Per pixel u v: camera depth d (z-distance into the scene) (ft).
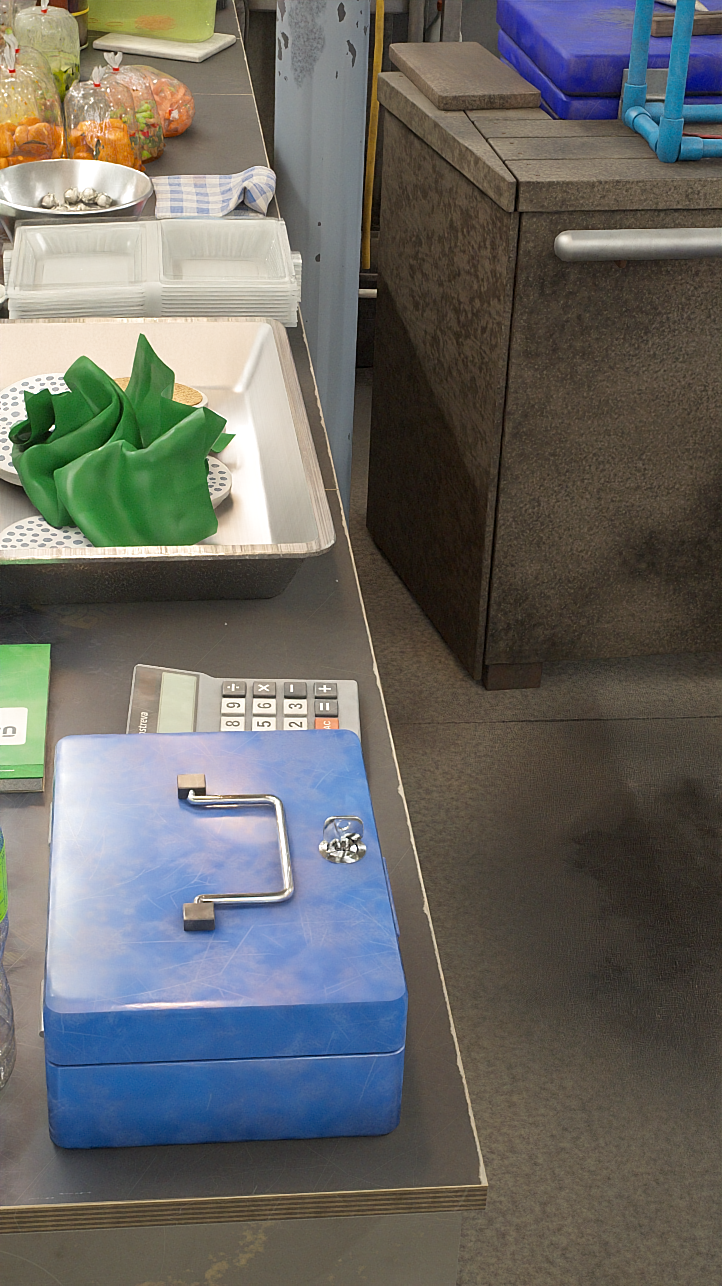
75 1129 3.307
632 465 9.878
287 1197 3.279
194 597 4.943
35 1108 3.422
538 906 8.926
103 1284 3.339
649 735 10.179
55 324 5.985
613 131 9.736
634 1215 7.360
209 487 5.379
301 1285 3.389
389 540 11.435
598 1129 7.736
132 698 4.415
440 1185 3.306
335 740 3.890
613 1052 8.118
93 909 3.408
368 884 3.499
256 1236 3.319
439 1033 3.626
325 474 5.617
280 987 3.253
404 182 10.440
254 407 5.903
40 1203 3.236
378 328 11.149
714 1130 7.756
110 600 4.920
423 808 9.544
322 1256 3.359
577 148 9.466
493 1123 7.741
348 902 3.453
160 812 3.660
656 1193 7.459
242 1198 3.270
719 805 9.664
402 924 3.894
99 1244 3.291
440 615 10.747
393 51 10.638
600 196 9.100
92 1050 3.225
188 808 3.675
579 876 9.130
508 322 9.390
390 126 10.540
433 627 11.041
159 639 4.796
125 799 3.691
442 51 10.630
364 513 12.211
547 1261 7.154
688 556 10.203
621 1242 7.245
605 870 9.177
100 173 7.198
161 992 3.231
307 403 6.037
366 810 3.692
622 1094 7.909
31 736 4.341
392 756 4.402
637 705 10.423
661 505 10.022
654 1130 7.743
